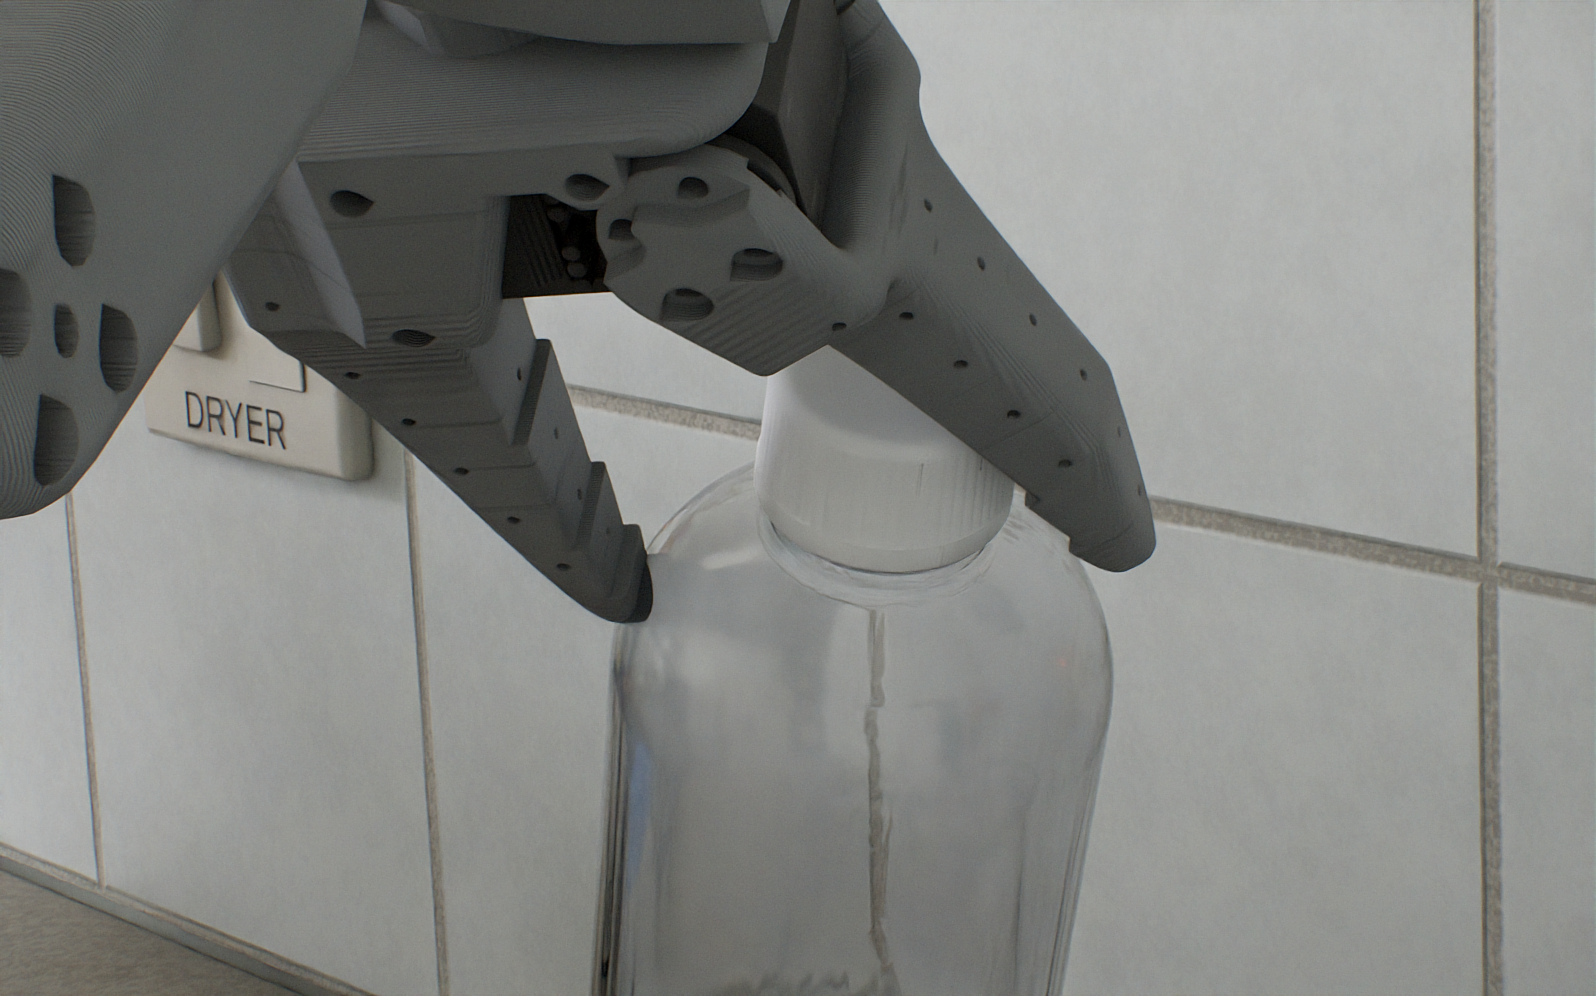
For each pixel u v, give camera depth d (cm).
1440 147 60.8
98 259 25.4
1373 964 64.9
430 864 87.1
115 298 25.6
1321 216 63.0
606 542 46.8
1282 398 64.3
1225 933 67.5
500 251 40.5
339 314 41.7
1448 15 60.2
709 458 76.6
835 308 40.5
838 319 40.7
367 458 85.7
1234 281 64.7
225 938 94.8
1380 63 61.5
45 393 24.8
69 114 25.2
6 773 102.3
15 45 25.6
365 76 40.0
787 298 40.3
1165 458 66.7
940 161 42.8
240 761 92.8
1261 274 64.2
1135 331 66.7
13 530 99.7
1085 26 66.4
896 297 41.8
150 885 97.3
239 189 27.3
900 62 42.8
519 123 39.0
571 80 39.2
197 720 94.1
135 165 25.9
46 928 97.3
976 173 69.2
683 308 40.7
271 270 41.9
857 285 40.5
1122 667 68.4
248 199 27.4
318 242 40.7
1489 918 62.7
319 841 90.7
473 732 84.9
